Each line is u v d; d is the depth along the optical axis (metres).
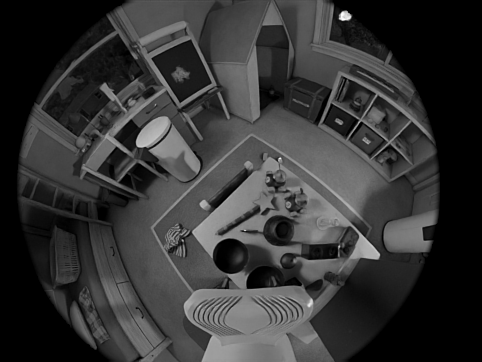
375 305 0.106
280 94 1.497
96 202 1.173
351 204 0.783
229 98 1.249
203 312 0.056
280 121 1.276
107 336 0.297
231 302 0.061
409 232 0.319
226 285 0.178
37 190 0.466
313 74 0.937
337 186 0.873
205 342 0.403
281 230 0.370
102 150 0.615
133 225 1.164
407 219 0.377
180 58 0.725
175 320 0.700
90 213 0.999
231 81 0.995
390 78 0.316
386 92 0.357
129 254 1.036
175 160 0.901
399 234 0.407
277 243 0.374
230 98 1.236
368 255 0.286
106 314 0.427
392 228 0.497
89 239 0.811
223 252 0.412
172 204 1.152
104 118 0.753
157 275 0.902
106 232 1.072
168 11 0.444
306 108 1.091
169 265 0.924
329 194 0.865
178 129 1.116
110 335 0.314
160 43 0.690
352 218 0.737
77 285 0.521
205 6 0.541
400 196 0.614
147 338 0.484
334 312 0.201
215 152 1.280
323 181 0.923
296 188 0.473
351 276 0.263
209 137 1.391
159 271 0.915
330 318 0.192
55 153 0.560
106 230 1.092
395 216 0.583
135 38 0.505
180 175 1.080
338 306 0.208
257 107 1.174
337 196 0.840
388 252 0.505
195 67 0.852
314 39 0.581
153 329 0.603
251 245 0.430
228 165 1.177
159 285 0.859
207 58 0.917
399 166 0.582
